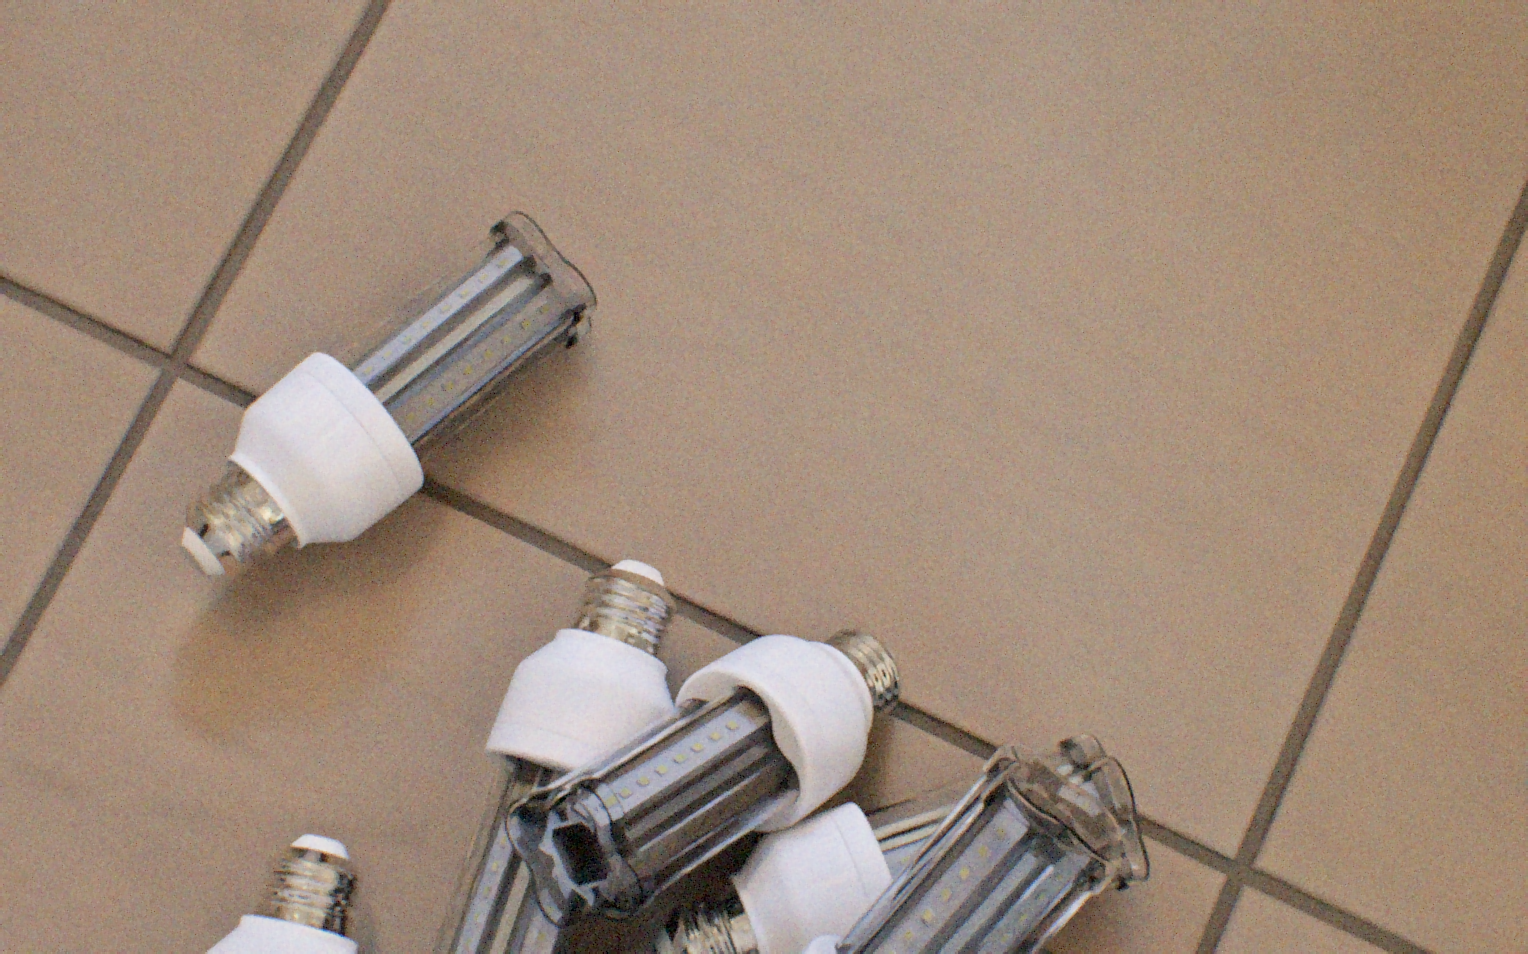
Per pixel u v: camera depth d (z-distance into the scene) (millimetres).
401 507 915
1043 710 905
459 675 901
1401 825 899
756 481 922
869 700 872
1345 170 960
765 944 843
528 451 922
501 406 926
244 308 931
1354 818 899
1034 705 905
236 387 926
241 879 880
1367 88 969
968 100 962
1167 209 954
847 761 856
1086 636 912
